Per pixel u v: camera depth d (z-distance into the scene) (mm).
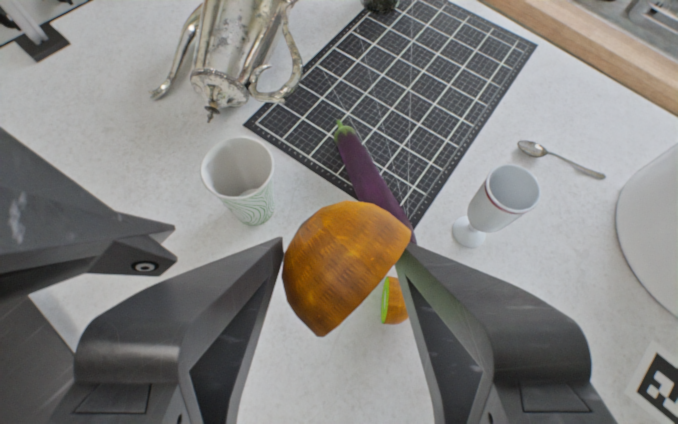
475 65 627
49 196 67
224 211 494
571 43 688
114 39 610
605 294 475
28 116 539
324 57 615
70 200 70
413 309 121
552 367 69
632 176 524
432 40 646
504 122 582
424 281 108
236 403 102
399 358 430
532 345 70
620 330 457
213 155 414
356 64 613
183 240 474
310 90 585
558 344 70
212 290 88
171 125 546
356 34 642
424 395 415
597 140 578
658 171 455
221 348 107
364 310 450
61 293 439
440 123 572
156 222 88
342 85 592
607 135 583
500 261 486
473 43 648
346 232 125
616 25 674
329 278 121
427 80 607
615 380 433
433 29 657
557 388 69
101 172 508
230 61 495
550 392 68
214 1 504
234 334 111
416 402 412
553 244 500
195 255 467
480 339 74
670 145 582
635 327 460
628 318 464
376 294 459
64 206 69
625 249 484
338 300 121
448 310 90
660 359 445
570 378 70
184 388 71
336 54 620
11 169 62
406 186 522
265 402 404
